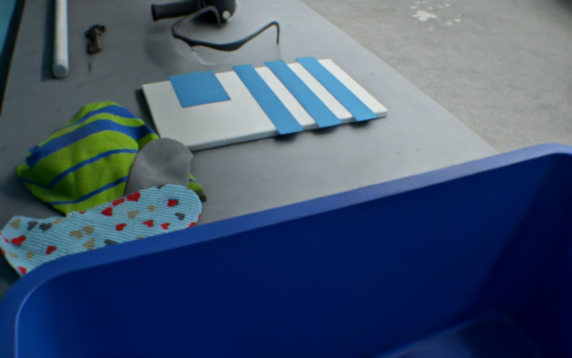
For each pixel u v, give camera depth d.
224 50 0.824
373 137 0.682
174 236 0.257
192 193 0.552
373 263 0.323
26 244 0.480
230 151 0.639
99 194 0.549
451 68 1.289
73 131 0.566
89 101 0.736
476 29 1.579
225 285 0.280
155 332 0.279
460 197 0.323
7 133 0.657
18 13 1.299
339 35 0.998
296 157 0.634
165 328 0.281
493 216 0.353
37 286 0.224
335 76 0.808
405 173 0.616
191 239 0.256
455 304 0.402
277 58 0.887
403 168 0.625
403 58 1.323
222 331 0.302
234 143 0.654
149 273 0.254
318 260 0.300
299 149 0.649
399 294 0.357
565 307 0.371
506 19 1.710
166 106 0.705
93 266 0.237
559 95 1.205
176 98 0.725
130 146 0.599
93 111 0.602
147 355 0.288
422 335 0.408
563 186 0.356
